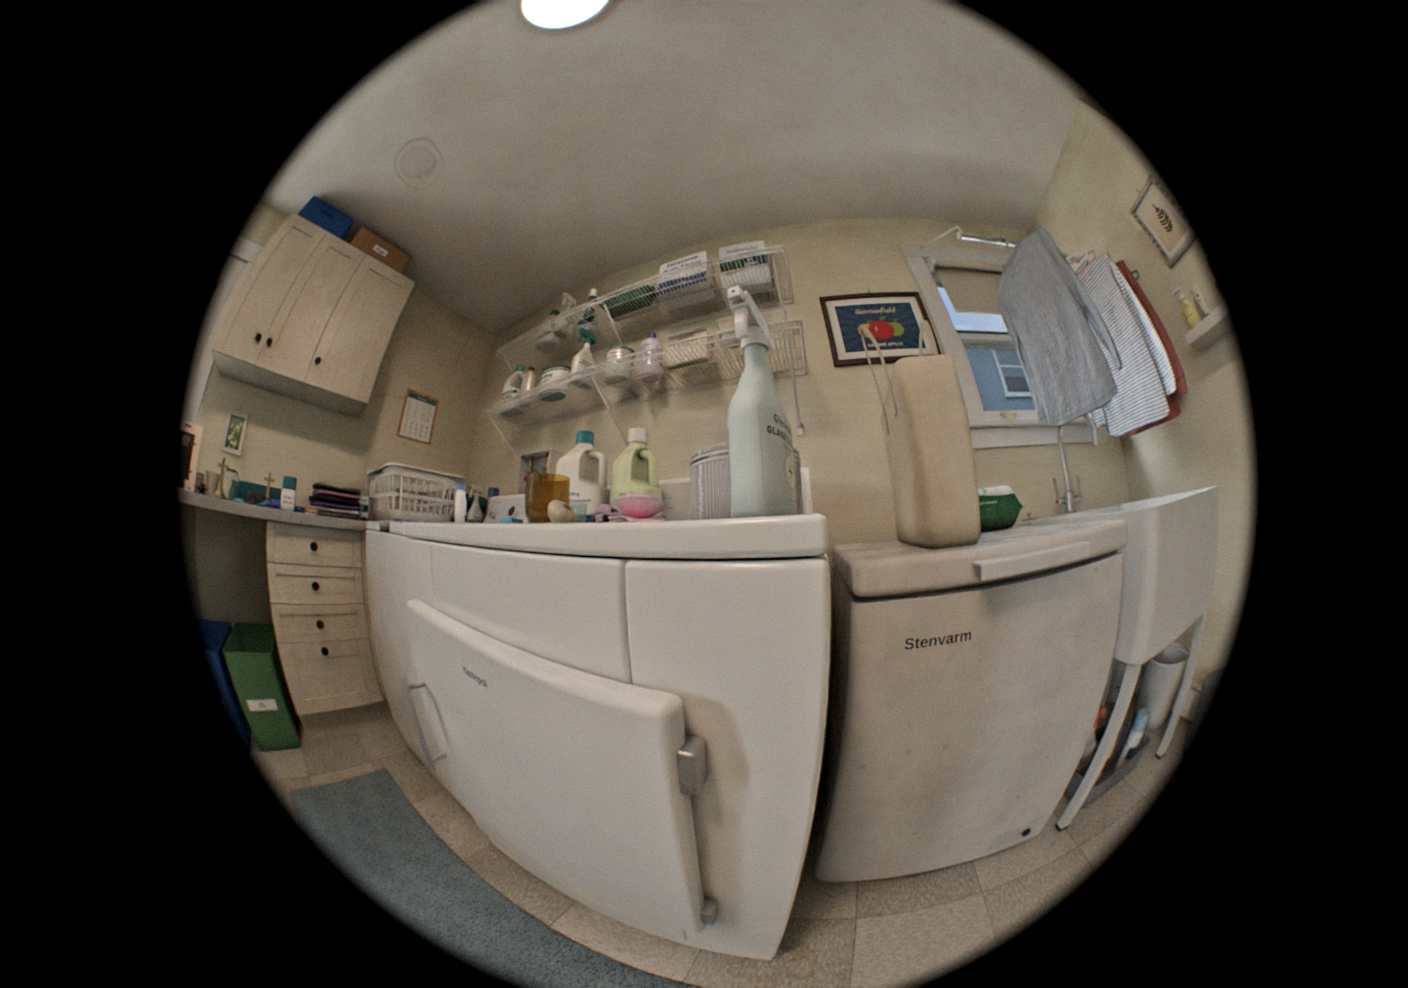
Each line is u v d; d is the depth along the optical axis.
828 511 0.991
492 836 0.268
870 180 0.864
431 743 0.396
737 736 0.192
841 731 0.405
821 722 0.177
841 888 0.255
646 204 1.070
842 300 1.065
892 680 0.360
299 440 0.549
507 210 0.899
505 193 0.799
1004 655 0.303
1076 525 0.342
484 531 0.308
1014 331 0.705
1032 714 0.252
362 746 0.337
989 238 0.583
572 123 0.564
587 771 0.184
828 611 0.192
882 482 0.947
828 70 0.364
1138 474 0.474
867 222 1.083
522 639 0.268
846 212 1.084
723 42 0.288
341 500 0.626
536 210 0.960
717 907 0.139
